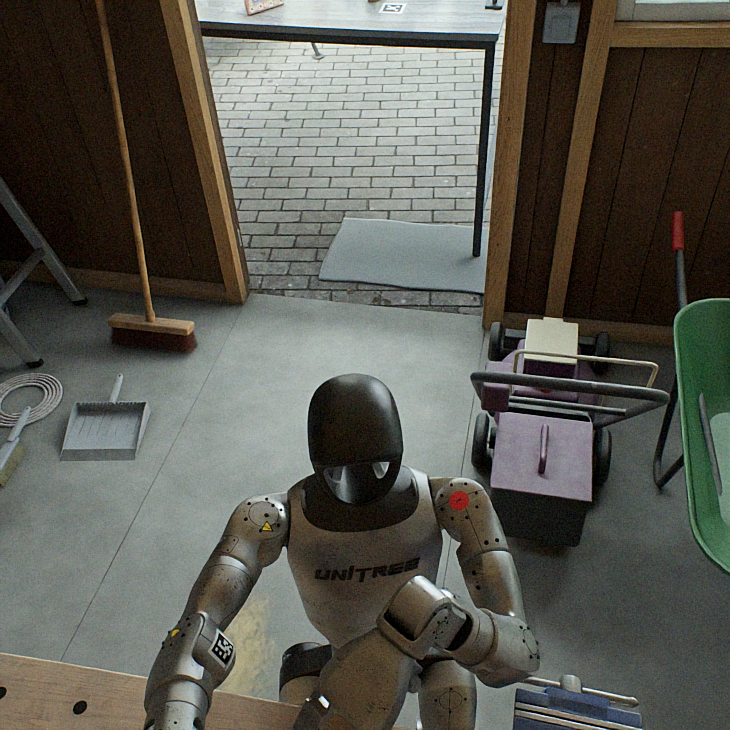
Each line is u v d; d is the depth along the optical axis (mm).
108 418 2734
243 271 3101
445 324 2995
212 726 1099
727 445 2095
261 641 2130
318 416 907
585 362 2619
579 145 2394
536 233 2691
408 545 1029
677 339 2039
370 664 807
